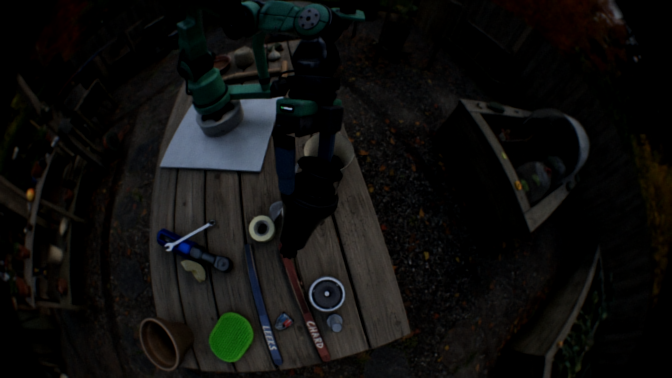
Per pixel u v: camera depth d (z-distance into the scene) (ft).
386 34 6.417
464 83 7.324
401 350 3.161
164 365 0.592
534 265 4.047
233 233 1.275
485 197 3.935
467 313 3.522
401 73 6.690
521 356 2.288
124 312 2.539
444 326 3.395
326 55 0.495
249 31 0.525
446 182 4.815
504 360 2.807
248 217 1.331
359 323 1.123
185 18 0.627
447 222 4.393
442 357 3.062
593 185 3.341
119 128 4.713
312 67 0.517
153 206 1.262
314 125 0.624
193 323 0.978
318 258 1.273
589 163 3.430
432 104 6.087
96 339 1.671
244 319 0.997
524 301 3.589
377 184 4.586
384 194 4.509
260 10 0.452
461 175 4.655
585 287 2.140
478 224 4.291
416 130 5.434
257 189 1.418
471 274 3.898
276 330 1.057
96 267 2.712
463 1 6.534
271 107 1.712
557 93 4.201
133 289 2.864
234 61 2.101
